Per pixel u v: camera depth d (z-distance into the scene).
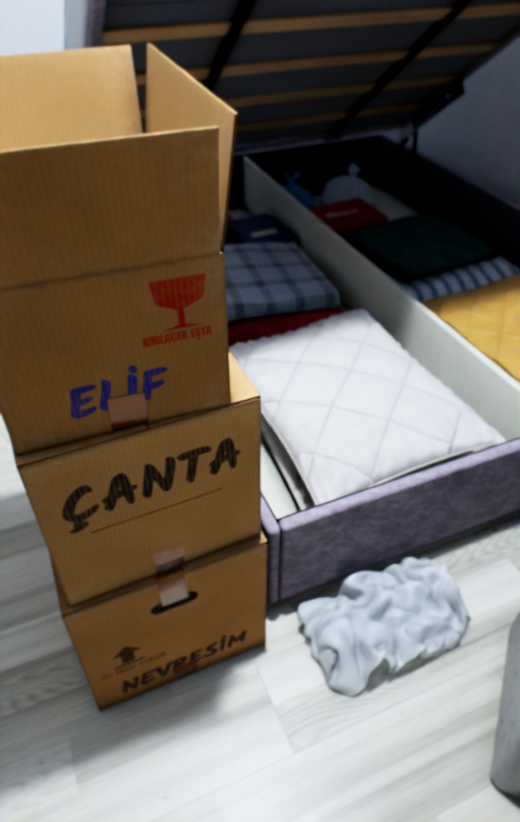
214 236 0.681
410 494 1.272
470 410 1.515
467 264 2.220
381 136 2.998
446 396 1.526
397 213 2.876
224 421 0.870
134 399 0.785
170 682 1.246
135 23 1.538
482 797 1.094
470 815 1.073
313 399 1.497
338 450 1.384
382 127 2.779
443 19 1.894
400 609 1.304
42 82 0.866
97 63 0.878
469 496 1.380
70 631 1.003
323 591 1.409
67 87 0.880
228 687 1.242
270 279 2.043
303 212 2.345
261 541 1.076
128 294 0.690
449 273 2.193
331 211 2.604
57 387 0.733
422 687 1.244
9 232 0.593
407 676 1.261
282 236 2.449
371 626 1.227
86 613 0.990
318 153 2.917
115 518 0.896
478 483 1.360
